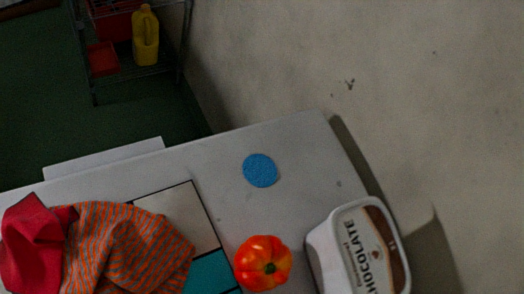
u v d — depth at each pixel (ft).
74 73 5.868
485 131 0.955
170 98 5.544
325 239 1.374
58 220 1.643
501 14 0.678
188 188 1.817
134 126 5.297
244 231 1.701
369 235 1.276
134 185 1.845
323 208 1.738
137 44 4.821
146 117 5.373
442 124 1.235
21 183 4.879
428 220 1.433
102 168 1.903
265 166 1.868
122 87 5.679
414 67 1.334
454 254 1.228
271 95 2.965
